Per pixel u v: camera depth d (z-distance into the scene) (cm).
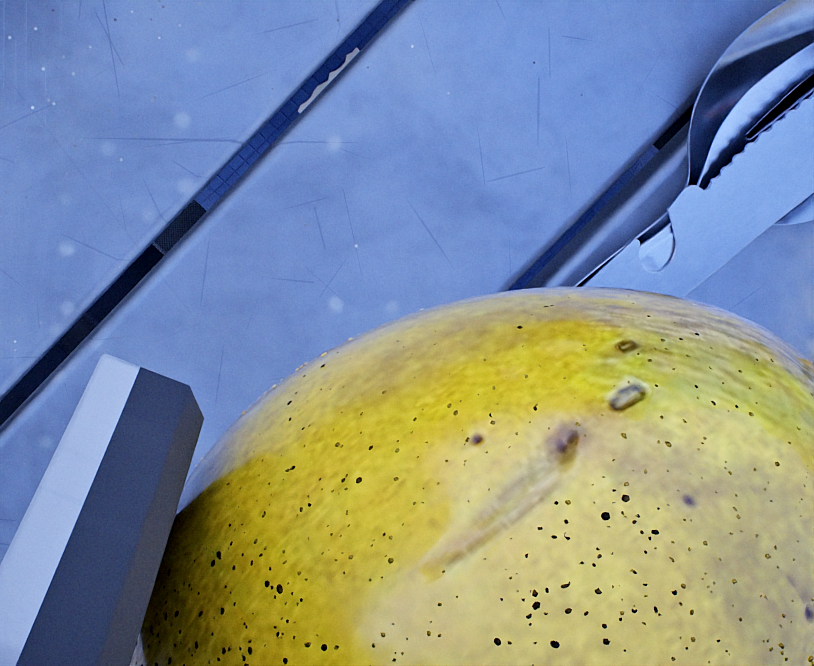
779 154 25.9
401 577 8.4
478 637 8.1
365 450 8.9
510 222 27.1
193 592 9.3
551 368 8.9
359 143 26.3
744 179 26.0
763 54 26.2
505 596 8.1
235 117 25.9
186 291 26.6
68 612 7.2
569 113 26.7
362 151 26.4
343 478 8.8
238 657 8.8
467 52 26.2
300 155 26.2
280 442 9.4
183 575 9.5
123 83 25.5
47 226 25.9
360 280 27.0
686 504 8.3
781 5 25.4
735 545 8.3
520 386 8.8
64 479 8.1
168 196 26.1
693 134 26.6
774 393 9.1
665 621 8.1
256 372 27.1
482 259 27.2
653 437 8.5
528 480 8.4
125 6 25.2
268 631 8.7
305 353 27.2
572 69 26.5
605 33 26.4
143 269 76.8
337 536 8.6
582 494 8.3
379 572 8.4
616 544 8.2
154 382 9.5
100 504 8.1
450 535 8.4
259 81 25.8
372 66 26.0
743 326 9.8
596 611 8.1
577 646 8.0
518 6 26.1
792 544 8.5
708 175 26.3
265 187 26.3
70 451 8.4
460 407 8.8
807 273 28.1
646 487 8.3
